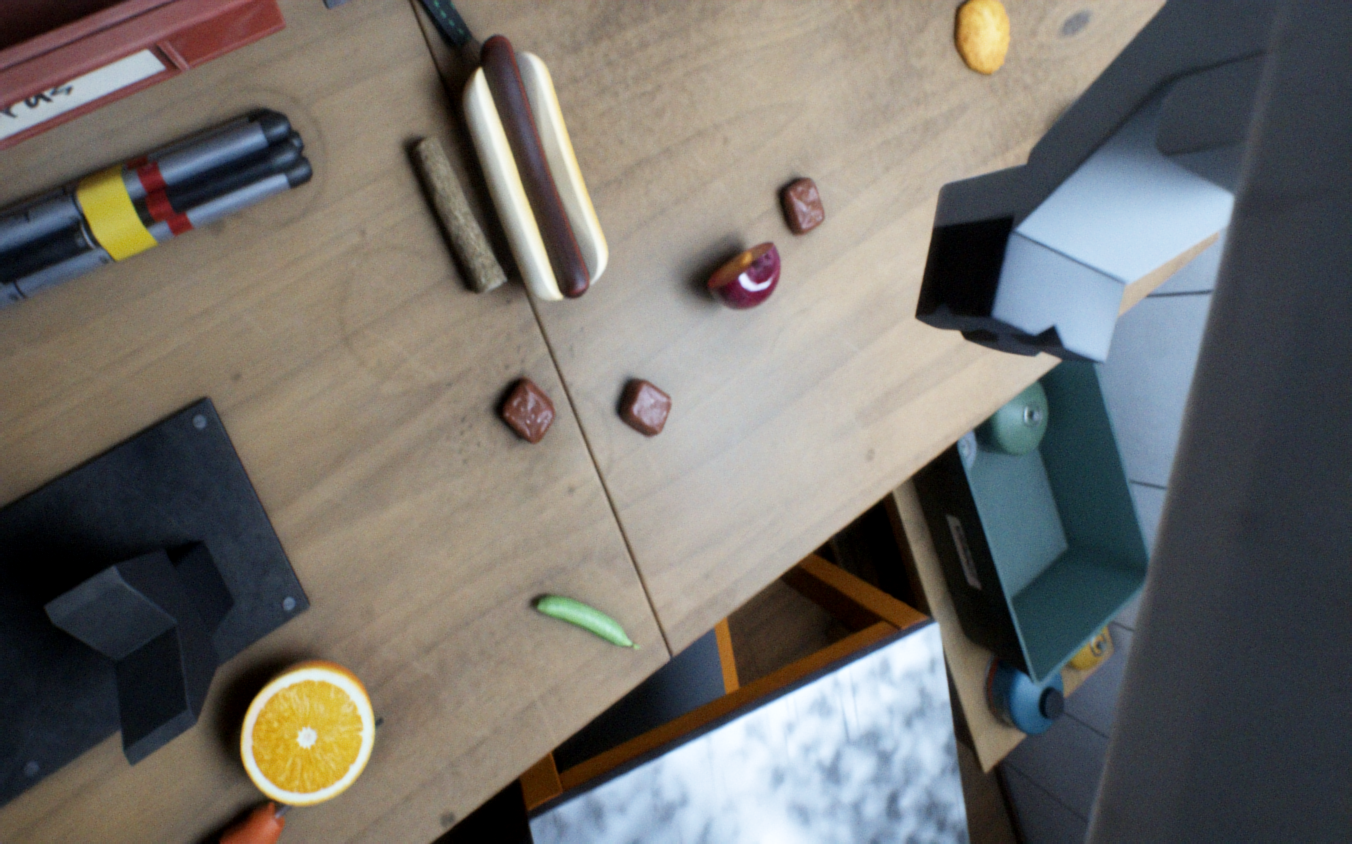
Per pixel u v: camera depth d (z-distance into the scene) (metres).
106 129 0.445
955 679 1.172
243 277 0.472
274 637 0.488
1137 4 0.702
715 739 0.654
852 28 0.605
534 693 0.547
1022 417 1.082
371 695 0.510
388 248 0.499
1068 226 0.079
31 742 0.443
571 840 0.616
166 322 0.460
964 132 0.645
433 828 0.528
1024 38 0.661
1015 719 1.138
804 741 0.683
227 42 0.258
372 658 0.509
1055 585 1.171
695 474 0.579
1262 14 0.057
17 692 0.440
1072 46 0.679
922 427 0.646
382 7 0.491
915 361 0.641
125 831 0.467
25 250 0.415
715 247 0.575
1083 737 1.472
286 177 0.465
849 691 0.697
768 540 0.603
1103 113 0.070
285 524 0.487
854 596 0.821
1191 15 0.063
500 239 0.523
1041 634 1.103
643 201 0.555
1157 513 1.092
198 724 0.477
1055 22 0.672
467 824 1.431
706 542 0.585
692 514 0.580
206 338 0.467
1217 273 0.050
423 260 0.507
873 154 0.617
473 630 0.530
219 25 0.245
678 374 0.571
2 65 0.206
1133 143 0.070
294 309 0.483
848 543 1.480
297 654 0.493
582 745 1.164
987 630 1.095
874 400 0.629
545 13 0.525
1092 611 1.092
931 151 0.635
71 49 0.211
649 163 0.555
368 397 0.500
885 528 1.523
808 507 0.614
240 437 0.476
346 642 0.503
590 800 0.619
